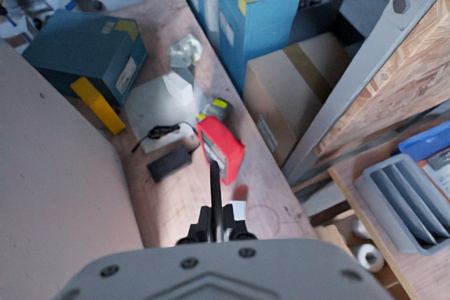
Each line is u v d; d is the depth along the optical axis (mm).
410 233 327
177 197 508
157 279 71
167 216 492
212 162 195
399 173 365
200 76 643
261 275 69
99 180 376
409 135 443
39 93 297
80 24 579
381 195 349
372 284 65
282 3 515
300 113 516
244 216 429
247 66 592
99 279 75
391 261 365
